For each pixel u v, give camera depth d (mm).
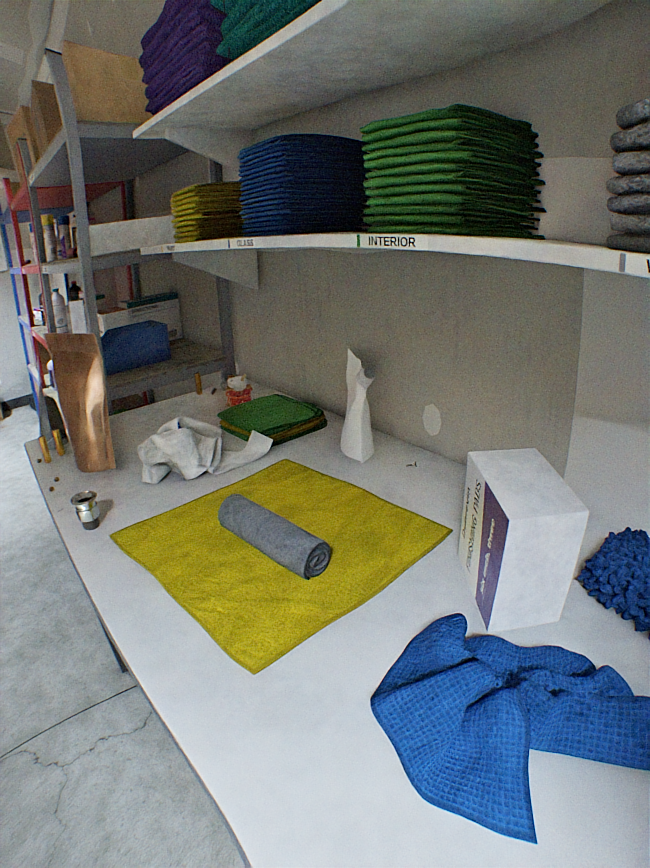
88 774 1153
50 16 2235
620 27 544
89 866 985
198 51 841
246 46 736
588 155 612
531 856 331
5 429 3698
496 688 444
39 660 1519
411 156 561
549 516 506
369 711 475
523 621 568
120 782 1135
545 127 645
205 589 662
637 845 339
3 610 1745
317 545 674
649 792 368
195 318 1771
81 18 1940
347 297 1123
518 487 566
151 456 955
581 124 604
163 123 1007
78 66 1097
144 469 970
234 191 1048
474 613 607
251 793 383
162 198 1750
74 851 1009
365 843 342
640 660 492
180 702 482
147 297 1792
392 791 383
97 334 1283
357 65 713
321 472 987
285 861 332
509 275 793
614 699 397
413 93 801
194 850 994
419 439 1078
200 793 1115
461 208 535
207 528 806
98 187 2018
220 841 1009
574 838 340
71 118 1047
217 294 1525
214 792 384
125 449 1114
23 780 1146
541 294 758
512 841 339
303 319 1273
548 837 341
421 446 1079
